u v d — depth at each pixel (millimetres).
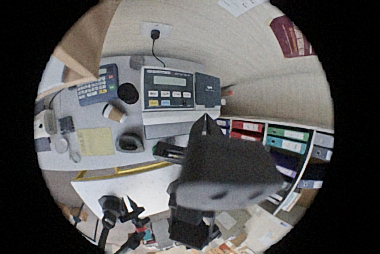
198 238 55
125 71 343
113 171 1090
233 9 119
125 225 1188
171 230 70
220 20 182
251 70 568
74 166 261
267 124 524
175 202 81
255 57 378
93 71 55
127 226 1211
